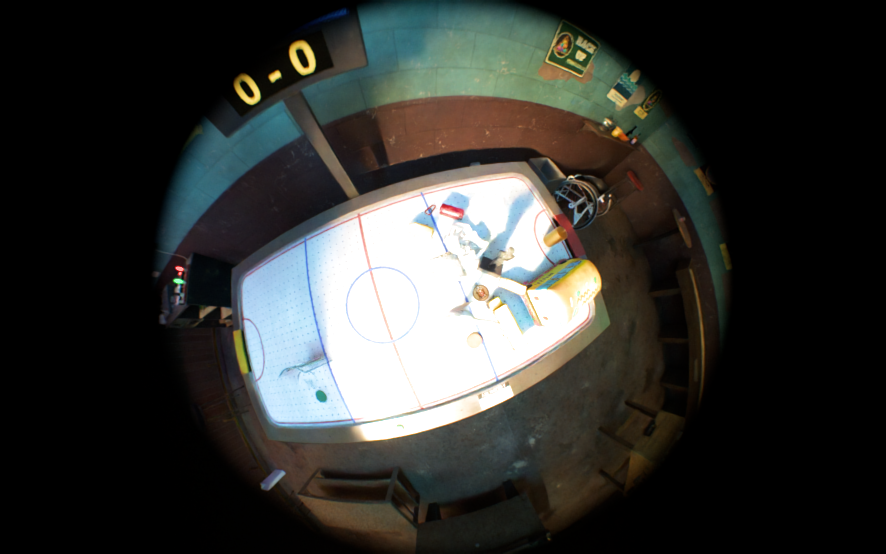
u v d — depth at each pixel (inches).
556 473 35.49
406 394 20.25
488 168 29.37
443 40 10.87
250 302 21.36
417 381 20.84
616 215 70.99
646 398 42.99
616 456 33.67
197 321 22.70
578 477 32.84
